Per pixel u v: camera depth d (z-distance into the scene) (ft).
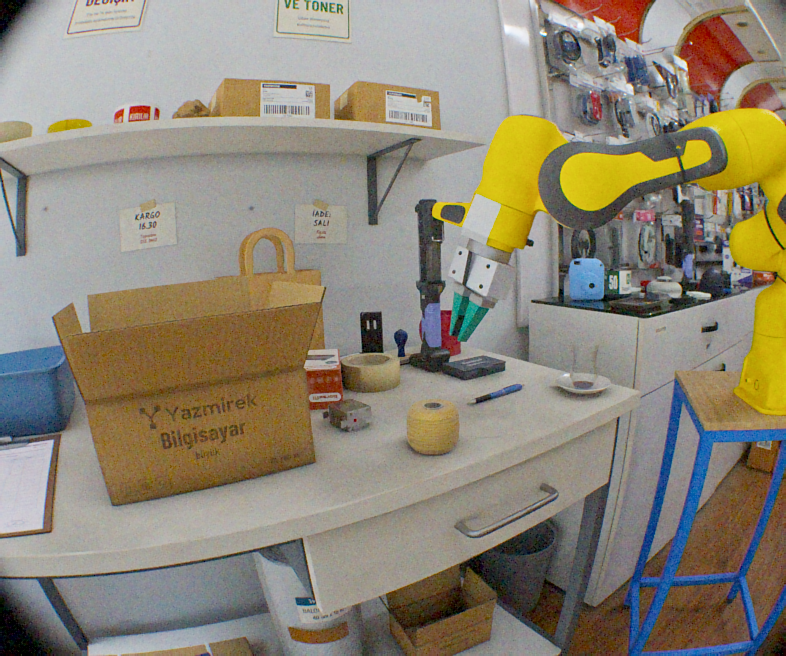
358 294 3.665
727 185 1.551
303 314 1.527
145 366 1.296
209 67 2.755
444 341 3.497
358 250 3.618
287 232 3.293
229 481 1.583
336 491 1.571
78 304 2.507
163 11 2.437
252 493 1.529
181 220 2.857
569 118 4.690
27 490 1.222
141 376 1.315
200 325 1.312
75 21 2.036
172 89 2.642
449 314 3.709
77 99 2.243
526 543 4.545
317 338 3.021
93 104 2.328
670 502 4.342
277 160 3.170
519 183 1.806
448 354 3.138
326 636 2.482
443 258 4.055
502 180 1.822
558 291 4.687
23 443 1.603
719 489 5.719
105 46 2.258
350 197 3.522
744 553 4.024
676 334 3.706
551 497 1.960
